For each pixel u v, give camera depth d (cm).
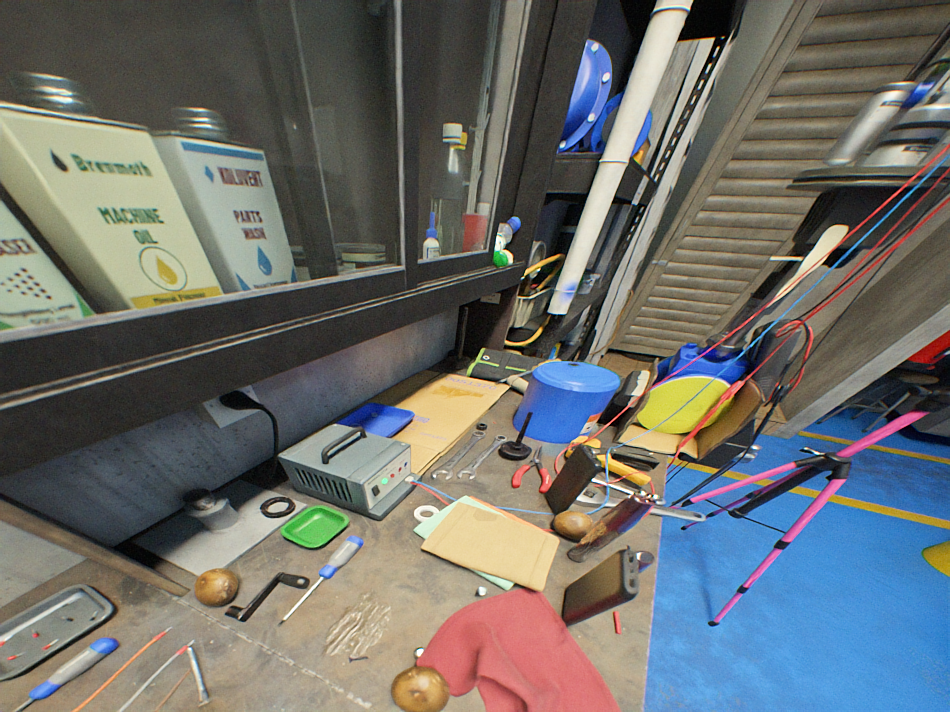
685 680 104.6
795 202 194.6
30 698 32.5
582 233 81.8
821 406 200.4
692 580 133.6
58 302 25.6
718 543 149.3
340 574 44.5
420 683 30.9
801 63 161.5
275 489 57.2
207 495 43.2
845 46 154.1
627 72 120.1
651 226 191.2
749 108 176.3
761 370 60.0
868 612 125.1
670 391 67.4
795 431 217.1
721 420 66.5
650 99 63.4
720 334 64.0
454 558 44.4
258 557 46.2
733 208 206.1
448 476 60.4
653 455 69.2
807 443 219.7
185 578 43.3
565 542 50.1
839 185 42.0
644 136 82.2
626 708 33.5
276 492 56.6
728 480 185.6
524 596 42.7
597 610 33.0
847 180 41.6
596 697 34.1
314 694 33.5
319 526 50.8
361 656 36.5
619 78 121.3
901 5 142.7
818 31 154.0
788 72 164.7
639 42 114.3
